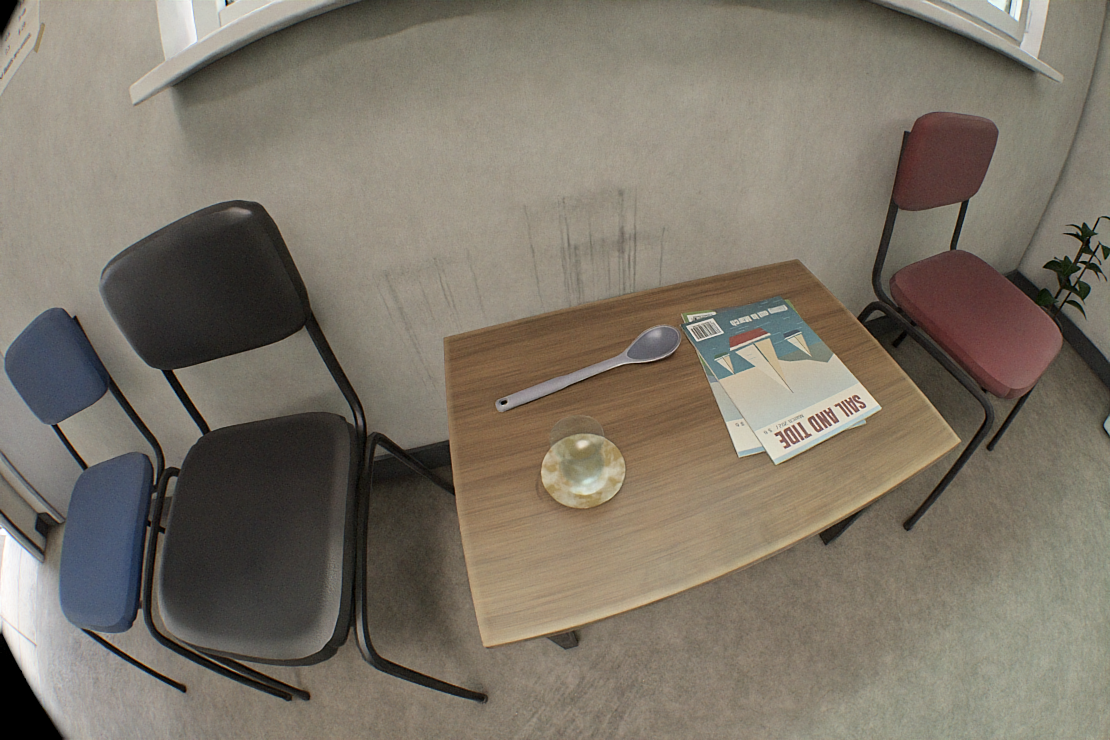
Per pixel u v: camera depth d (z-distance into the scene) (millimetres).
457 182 597
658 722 614
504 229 681
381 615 719
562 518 488
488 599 409
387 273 645
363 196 546
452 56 471
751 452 554
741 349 683
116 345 421
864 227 994
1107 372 1175
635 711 631
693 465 545
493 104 539
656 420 595
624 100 604
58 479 402
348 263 602
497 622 391
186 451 653
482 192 624
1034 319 755
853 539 887
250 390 655
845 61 662
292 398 715
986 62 742
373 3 375
